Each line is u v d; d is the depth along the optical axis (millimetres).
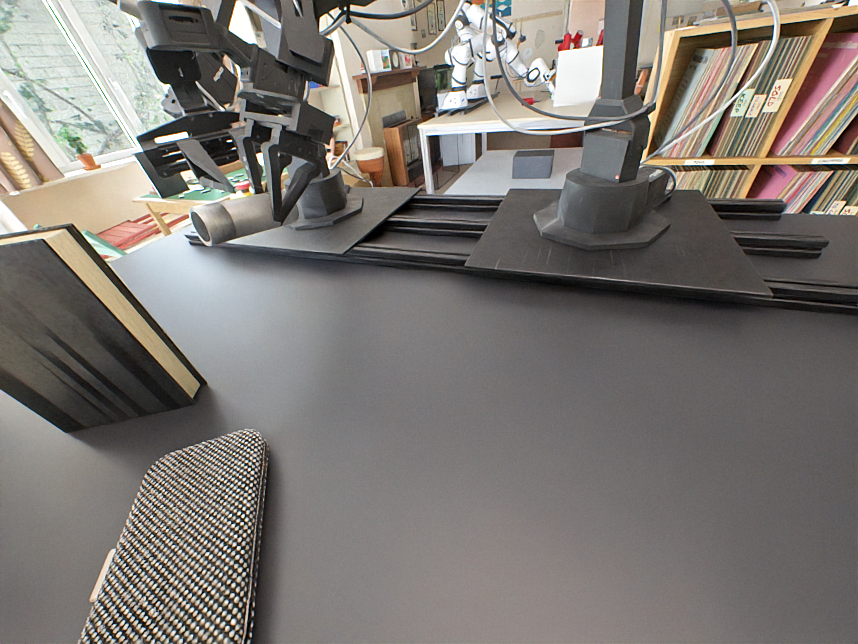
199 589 212
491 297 491
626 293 463
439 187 3792
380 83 3372
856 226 536
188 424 363
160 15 231
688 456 277
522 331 424
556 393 342
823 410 296
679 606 205
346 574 238
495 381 364
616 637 198
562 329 419
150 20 231
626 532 239
